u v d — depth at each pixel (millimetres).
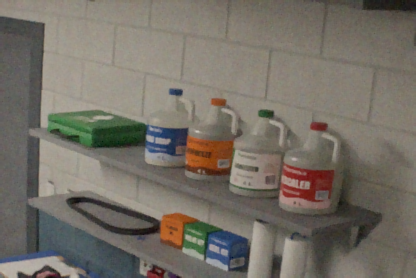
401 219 2400
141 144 3138
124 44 3254
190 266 2748
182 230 2872
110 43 3320
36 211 3903
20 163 4858
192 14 2945
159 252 2861
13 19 3838
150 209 3270
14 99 4716
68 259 3721
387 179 2422
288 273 2448
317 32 2542
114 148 3053
